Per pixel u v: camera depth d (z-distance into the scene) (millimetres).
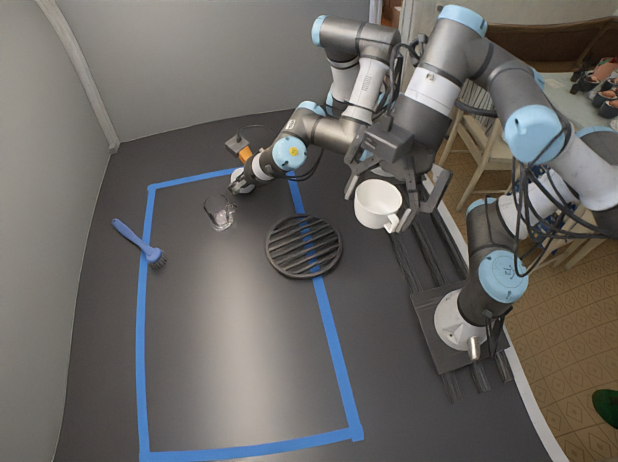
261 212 849
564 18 1934
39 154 613
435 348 595
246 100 1075
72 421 526
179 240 804
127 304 698
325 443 521
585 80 1401
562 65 2242
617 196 292
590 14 1956
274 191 892
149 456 496
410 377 588
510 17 1867
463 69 331
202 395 579
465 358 576
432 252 735
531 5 1816
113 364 609
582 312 1449
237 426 543
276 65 991
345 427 538
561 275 1601
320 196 876
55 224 663
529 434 489
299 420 550
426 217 823
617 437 1109
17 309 484
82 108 834
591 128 377
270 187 902
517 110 265
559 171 302
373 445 513
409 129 366
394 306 682
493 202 537
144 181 942
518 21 1898
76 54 750
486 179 2086
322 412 558
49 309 582
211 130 1078
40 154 617
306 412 559
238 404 569
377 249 771
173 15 775
